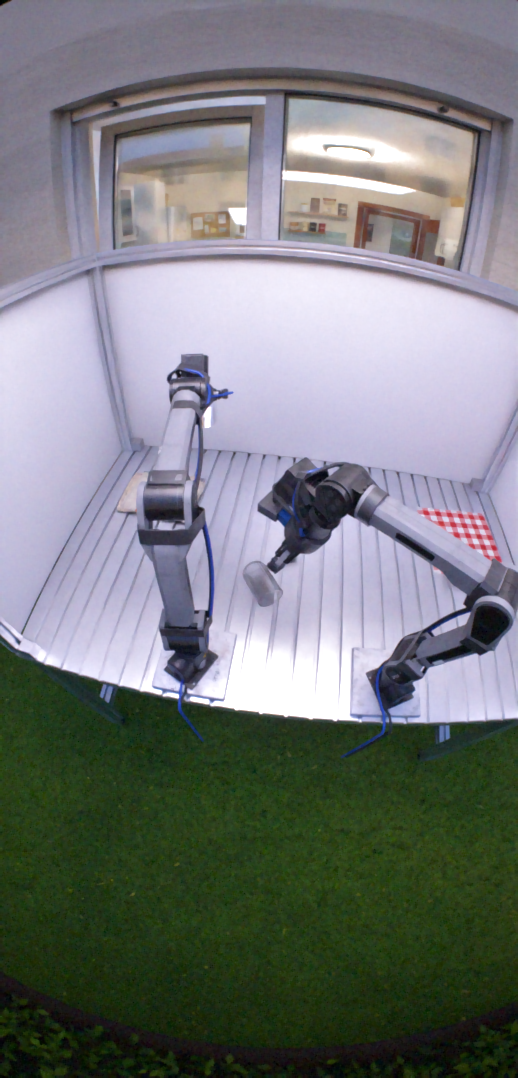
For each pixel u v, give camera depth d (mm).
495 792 1159
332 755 1343
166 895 909
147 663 791
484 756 1284
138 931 774
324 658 812
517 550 991
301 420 1169
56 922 720
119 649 804
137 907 853
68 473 972
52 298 691
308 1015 504
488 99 306
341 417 1138
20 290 544
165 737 1372
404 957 682
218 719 1440
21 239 771
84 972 565
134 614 868
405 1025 387
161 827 1110
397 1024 402
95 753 1288
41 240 790
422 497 1180
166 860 1016
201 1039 381
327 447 1236
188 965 685
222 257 785
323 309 875
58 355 796
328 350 969
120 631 835
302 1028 447
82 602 880
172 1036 376
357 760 1325
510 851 948
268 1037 409
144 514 523
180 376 714
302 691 760
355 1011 499
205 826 1130
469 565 425
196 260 795
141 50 271
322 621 875
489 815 1090
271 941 790
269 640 841
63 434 910
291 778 1279
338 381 1042
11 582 762
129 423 1242
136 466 1241
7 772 1150
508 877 859
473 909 789
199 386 656
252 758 1333
